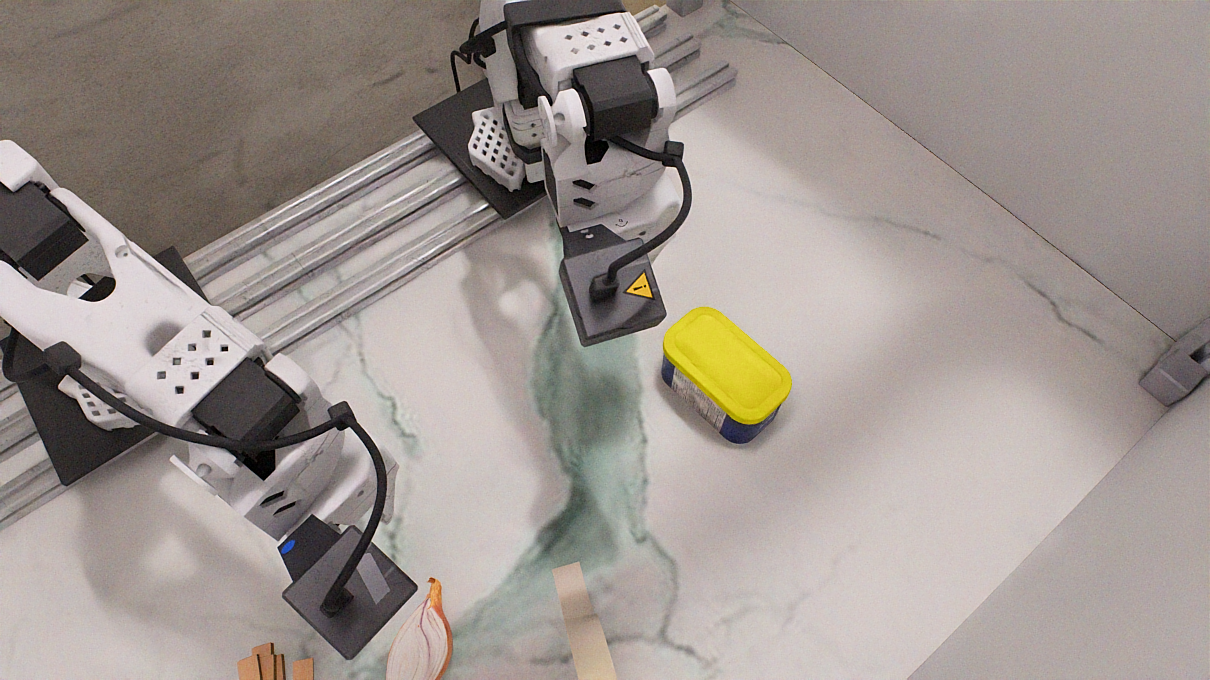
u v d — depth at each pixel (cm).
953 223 66.0
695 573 51.8
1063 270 63.7
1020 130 61.2
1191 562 27.4
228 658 49.2
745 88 73.9
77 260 39.2
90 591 51.2
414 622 48.7
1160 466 44.0
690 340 54.8
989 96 61.8
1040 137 60.1
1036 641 34.1
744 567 52.0
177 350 31.8
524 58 37.6
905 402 57.9
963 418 57.2
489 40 48.3
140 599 50.9
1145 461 48.4
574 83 36.1
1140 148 54.1
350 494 38.1
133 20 99.8
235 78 115.2
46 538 52.9
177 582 51.5
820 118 72.0
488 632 50.0
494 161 64.6
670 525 53.4
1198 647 21.4
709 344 54.6
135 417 30.7
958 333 60.8
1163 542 31.9
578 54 35.9
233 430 31.4
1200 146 50.7
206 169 123.2
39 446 56.2
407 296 62.5
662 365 57.7
